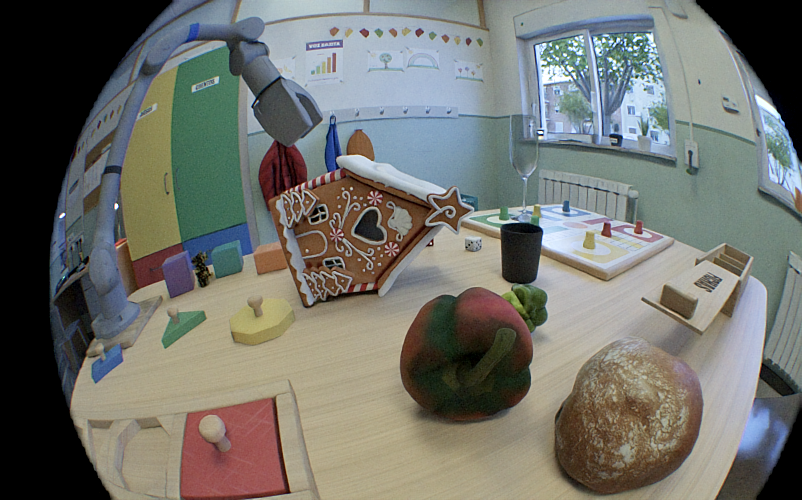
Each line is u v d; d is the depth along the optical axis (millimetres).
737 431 102
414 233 313
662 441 93
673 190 1260
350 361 237
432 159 2436
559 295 324
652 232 538
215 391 190
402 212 301
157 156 1067
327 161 1921
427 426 175
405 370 158
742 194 801
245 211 1530
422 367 152
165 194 1198
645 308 282
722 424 117
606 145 1580
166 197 1210
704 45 524
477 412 165
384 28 1766
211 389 192
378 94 2020
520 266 342
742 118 586
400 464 149
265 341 261
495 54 2189
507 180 2661
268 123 421
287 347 253
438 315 168
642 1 703
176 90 945
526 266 341
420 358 152
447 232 572
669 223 1351
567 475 130
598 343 238
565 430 131
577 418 126
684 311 173
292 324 290
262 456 125
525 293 233
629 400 109
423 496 129
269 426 146
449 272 395
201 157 1255
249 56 352
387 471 144
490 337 147
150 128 946
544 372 213
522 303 238
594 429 115
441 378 162
